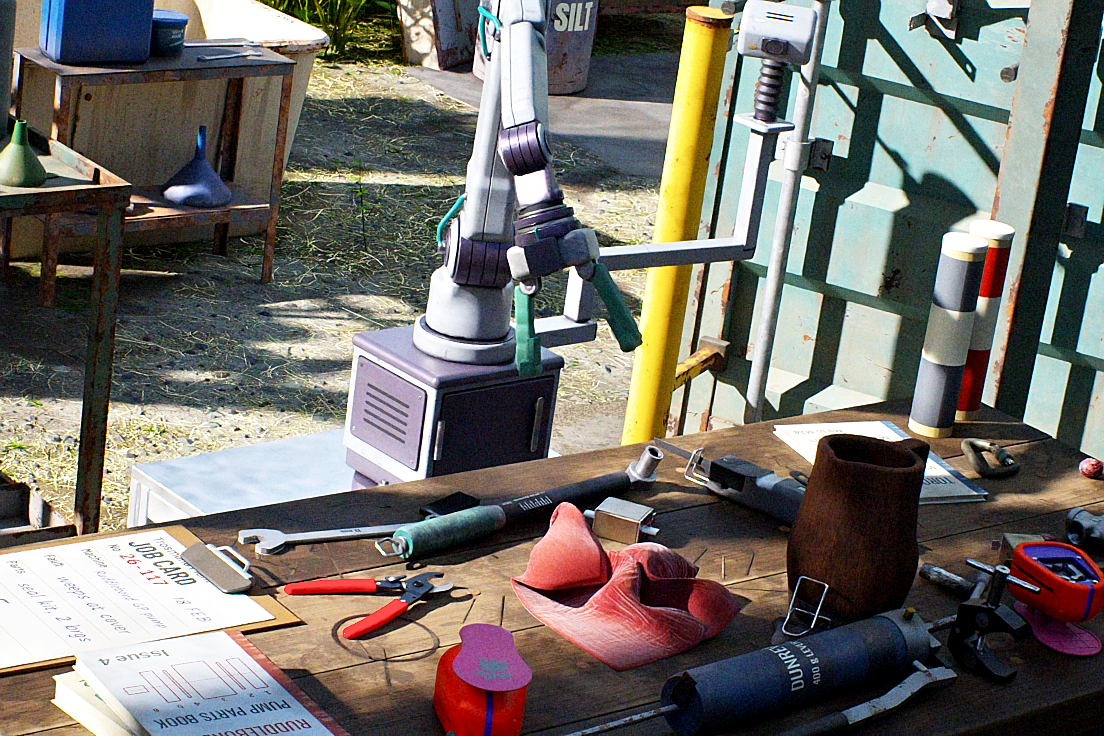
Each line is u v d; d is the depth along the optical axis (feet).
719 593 8.533
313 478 10.910
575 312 10.975
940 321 10.402
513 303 20.528
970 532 9.641
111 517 15.740
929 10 15.856
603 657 8.247
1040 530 9.747
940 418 10.514
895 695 8.139
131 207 19.308
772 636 8.468
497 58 9.769
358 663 7.995
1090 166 15.894
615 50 29.266
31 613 7.955
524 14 9.477
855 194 16.531
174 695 7.362
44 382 17.636
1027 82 12.867
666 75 28.392
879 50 16.202
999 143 16.116
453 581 8.644
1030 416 16.437
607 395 18.841
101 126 19.859
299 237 21.367
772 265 16.614
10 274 19.530
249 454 11.057
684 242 11.252
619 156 24.990
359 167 23.511
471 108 26.002
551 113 26.174
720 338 17.120
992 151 16.148
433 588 8.484
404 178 23.365
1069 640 8.820
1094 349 16.034
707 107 15.578
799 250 16.749
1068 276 16.001
